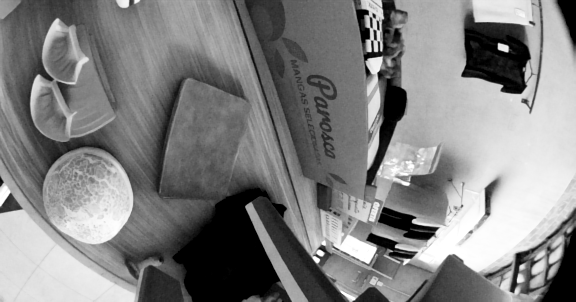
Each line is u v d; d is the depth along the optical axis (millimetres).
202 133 212
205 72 210
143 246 186
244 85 255
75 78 75
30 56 55
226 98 224
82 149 117
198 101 199
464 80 768
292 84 265
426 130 1219
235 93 248
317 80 229
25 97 62
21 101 58
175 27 168
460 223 1165
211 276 200
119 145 155
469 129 881
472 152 917
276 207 333
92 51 89
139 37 144
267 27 224
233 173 275
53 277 282
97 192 113
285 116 326
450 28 667
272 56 255
